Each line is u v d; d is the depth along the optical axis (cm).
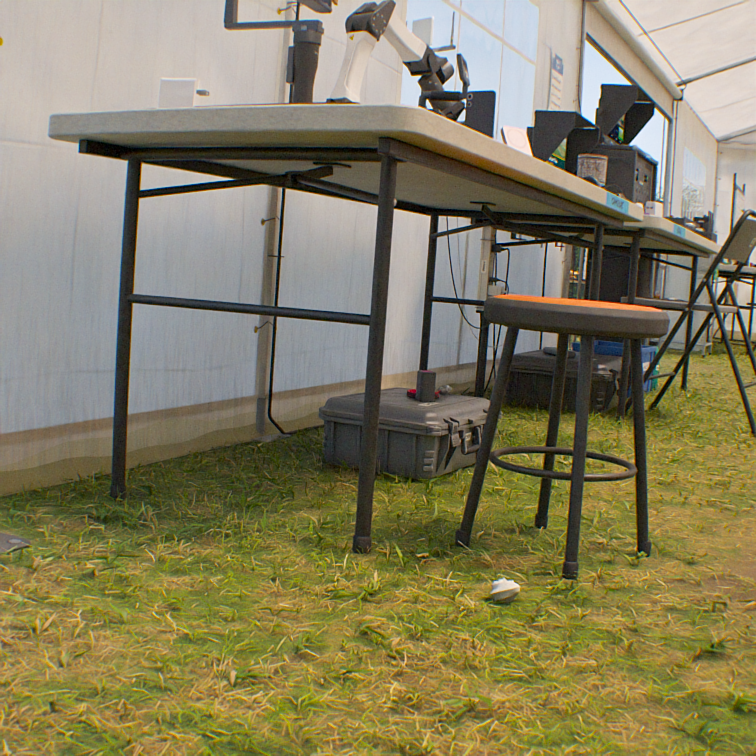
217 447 260.2
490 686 122.0
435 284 388.8
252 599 148.4
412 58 275.4
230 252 262.9
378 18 257.3
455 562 175.7
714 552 191.6
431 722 110.8
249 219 268.9
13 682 110.6
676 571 177.3
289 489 219.5
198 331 254.3
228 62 250.8
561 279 546.8
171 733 102.1
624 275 545.9
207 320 257.3
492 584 156.1
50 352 206.9
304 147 176.5
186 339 250.1
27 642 120.1
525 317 170.0
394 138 160.2
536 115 409.2
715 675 128.1
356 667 125.5
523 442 309.1
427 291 330.8
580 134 443.9
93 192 212.8
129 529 180.2
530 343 507.6
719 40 713.4
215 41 244.5
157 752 98.1
